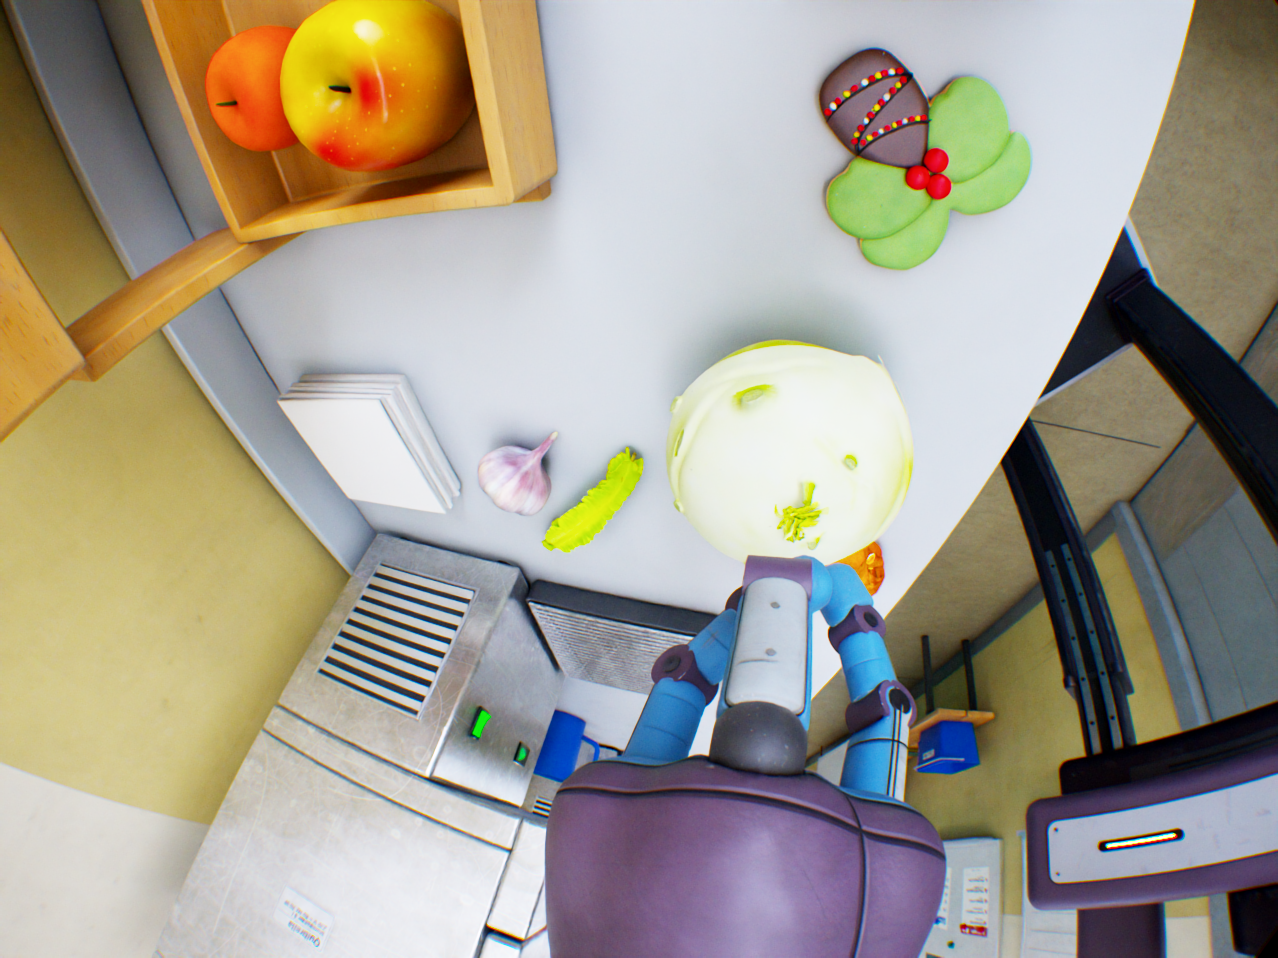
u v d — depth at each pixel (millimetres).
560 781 1017
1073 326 176
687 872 58
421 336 302
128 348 152
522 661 530
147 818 263
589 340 272
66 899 167
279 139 160
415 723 379
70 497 227
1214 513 767
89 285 218
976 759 1557
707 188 192
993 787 1465
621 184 201
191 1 122
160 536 304
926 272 188
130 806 250
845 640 154
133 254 233
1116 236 139
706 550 397
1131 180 120
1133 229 513
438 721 380
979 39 113
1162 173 550
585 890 67
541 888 283
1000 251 168
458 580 485
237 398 350
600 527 379
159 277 199
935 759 1620
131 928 212
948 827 1672
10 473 182
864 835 61
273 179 207
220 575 367
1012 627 1681
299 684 404
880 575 334
